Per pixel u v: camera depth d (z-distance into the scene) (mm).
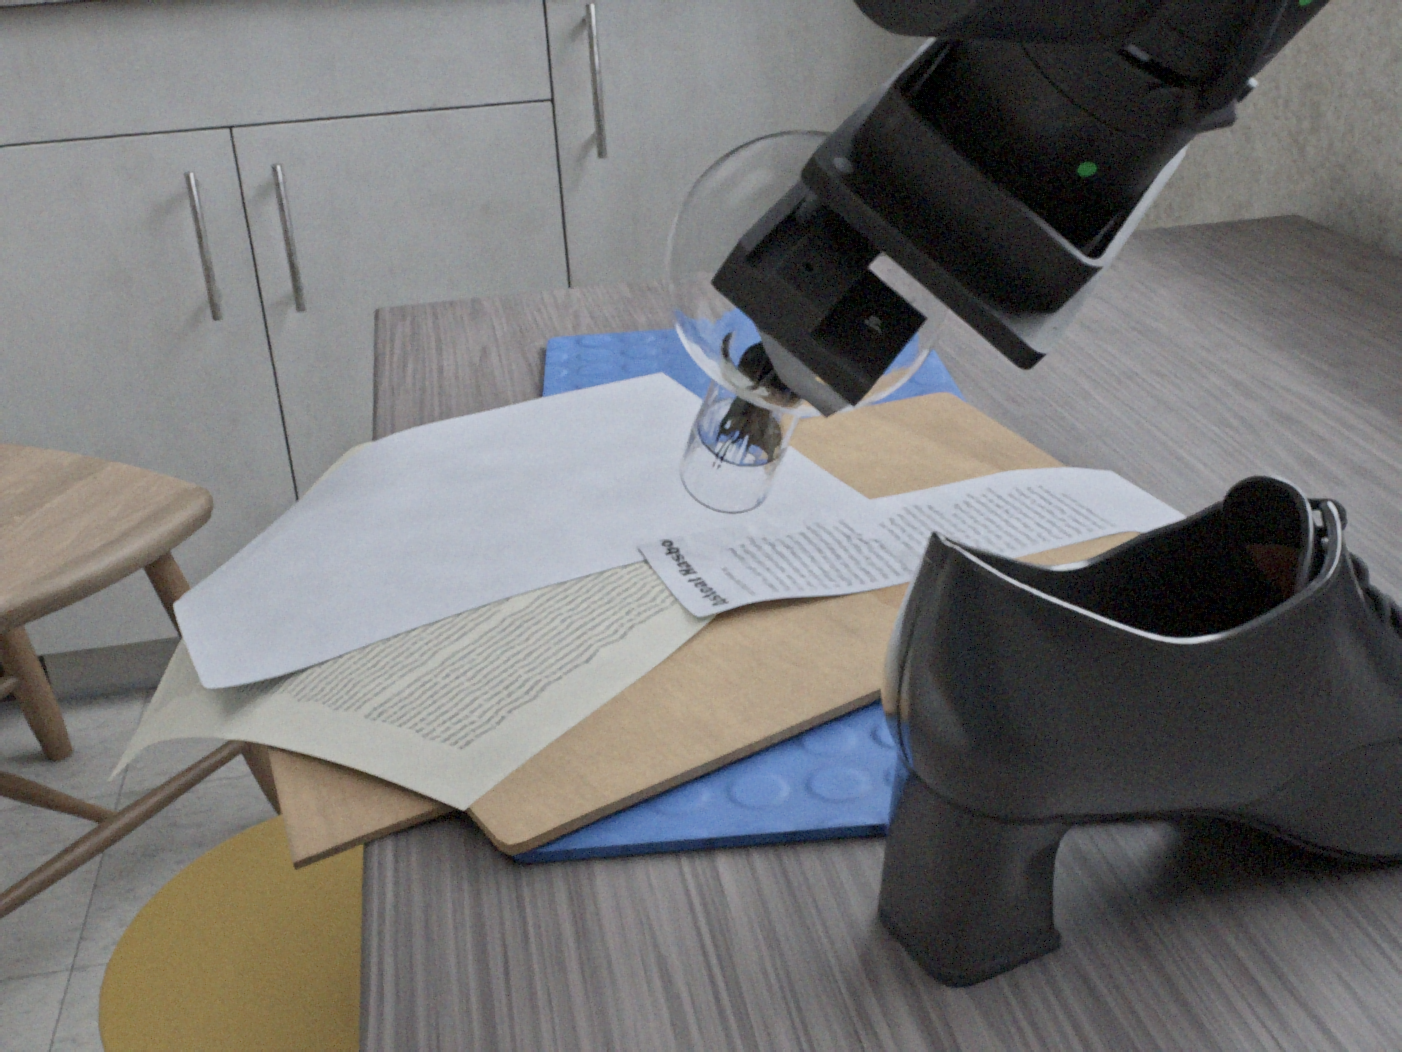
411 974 410
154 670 1995
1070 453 707
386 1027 393
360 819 471
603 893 437
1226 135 1175
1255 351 820
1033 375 803
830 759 484
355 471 737
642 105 1745
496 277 1796
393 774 480
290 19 1636
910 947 406
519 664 534
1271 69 1102
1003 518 621
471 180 1744
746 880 439
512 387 827
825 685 511
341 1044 788
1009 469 675
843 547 601
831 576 580
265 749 1621
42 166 1650
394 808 473
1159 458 697
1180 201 1261
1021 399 773
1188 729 373
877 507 636
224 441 1817
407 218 1748
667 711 501
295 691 543
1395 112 968
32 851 1689
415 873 450
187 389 1782
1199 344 834
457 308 965
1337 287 914
